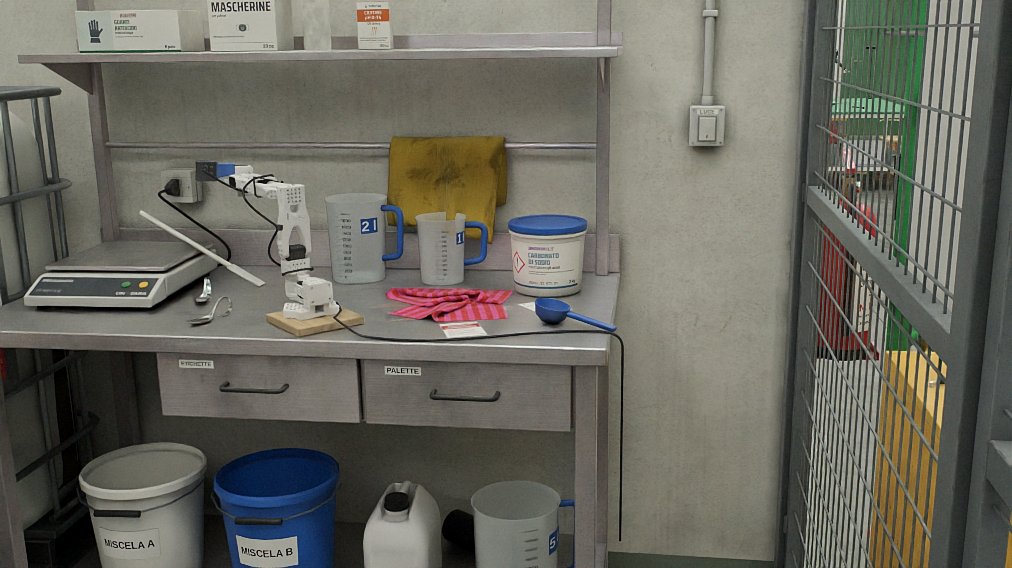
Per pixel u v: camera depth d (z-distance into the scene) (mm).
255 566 2229
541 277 2165
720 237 2375
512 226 2177
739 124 2307
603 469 2461
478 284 2307
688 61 2290
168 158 2525
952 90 1191
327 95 2428
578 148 2317
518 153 2396
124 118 2516
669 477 2538
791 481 2383
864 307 1665
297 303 2032
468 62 2361
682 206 2370
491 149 2329
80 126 2538
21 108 2549
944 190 1220
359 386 1945
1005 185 957
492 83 2365
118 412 2617
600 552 2465
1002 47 948
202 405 1994
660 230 2391
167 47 2229
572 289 2194
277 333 1949
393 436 2620
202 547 2401
